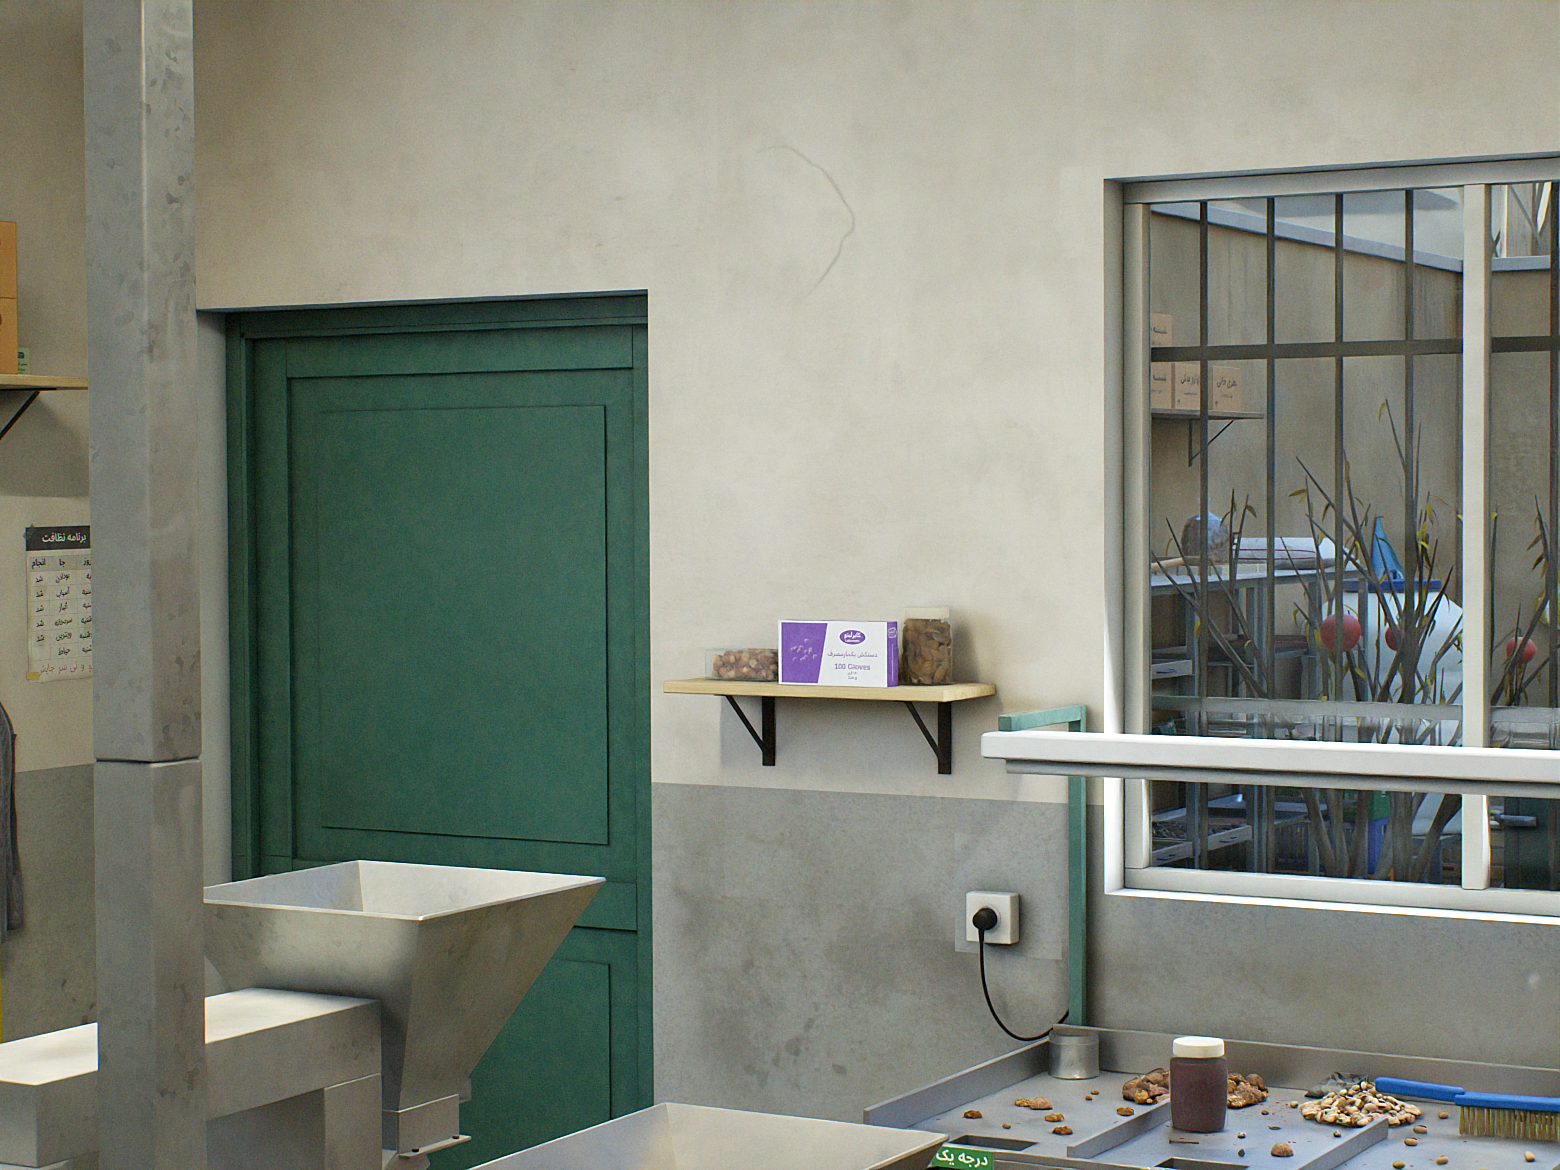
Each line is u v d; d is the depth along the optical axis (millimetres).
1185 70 4941
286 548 6105
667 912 5496
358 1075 3248
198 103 5979
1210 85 4920
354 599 6033
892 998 5271
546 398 5794
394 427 5969
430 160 5703
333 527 6054
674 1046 5498
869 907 5287
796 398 5325
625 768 5733
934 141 5173
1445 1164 4315
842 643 5095
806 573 5327
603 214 5513
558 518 5783
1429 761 4411
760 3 5334
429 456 5929
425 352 5916
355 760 6046
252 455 6127
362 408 6015
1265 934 4923
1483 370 4793
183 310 2629
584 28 5520
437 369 5903
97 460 2619
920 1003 5243
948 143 5160
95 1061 2933
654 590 5486
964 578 5173
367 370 5988
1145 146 4980
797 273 5316
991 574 5147
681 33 5417
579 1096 5804
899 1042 5267
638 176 5473
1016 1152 4346
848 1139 3124
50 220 5829
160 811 2611
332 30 5807
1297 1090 4849
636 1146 3163
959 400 5166
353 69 5785
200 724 2655
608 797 5753
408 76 5721
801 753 5345
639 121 5468
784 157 5321
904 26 5194
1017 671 5129
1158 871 5099
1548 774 4324
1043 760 4726
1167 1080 4770
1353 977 4851
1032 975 5134
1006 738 4751
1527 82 4661
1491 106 4691
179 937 2635
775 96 5326
